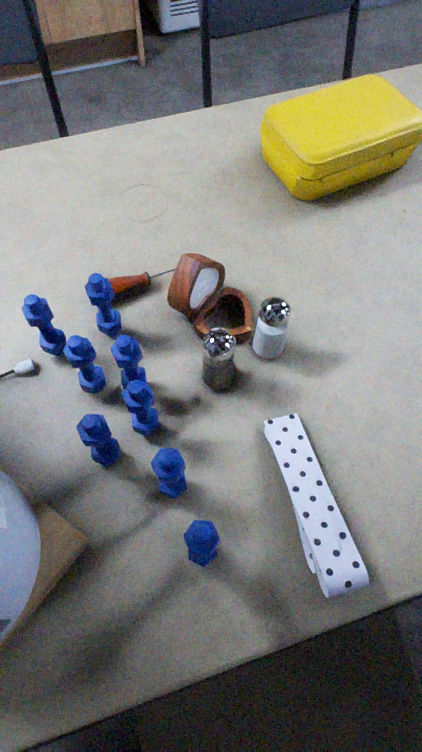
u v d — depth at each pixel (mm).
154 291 618
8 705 415
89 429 424
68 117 1940
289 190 695
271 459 516
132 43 2065
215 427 533
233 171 721
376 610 452
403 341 585
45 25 1852
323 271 634
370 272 634
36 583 442
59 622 444
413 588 459
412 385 558
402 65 2113
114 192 700
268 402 547
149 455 518
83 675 425
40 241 656
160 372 564
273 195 698
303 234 664
